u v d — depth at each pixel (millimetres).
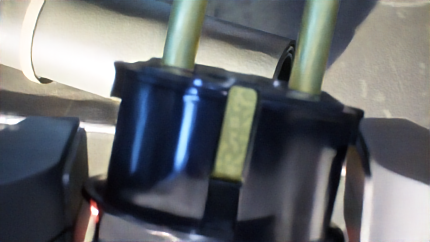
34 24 270
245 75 141
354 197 133
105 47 266
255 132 114
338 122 120
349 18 301
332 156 121
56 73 276
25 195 116
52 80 295
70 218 125
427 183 114
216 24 266
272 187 116
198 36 130
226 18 306
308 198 119
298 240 120
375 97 288
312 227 121
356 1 304
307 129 116
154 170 117
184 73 119
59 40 270
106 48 266
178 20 129
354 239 132
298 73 130
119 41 265
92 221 280
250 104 118
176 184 116
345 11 303
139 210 119
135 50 263
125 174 120
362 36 298
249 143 118
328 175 121
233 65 257
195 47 130
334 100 125
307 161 118
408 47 295
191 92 114
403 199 117
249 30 266
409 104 286
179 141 116
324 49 129
